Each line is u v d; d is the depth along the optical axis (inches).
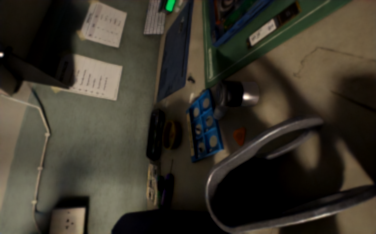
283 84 6.56
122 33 23.96
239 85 6.95
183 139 13.86
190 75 14.57
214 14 11.18
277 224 3.29
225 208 5.61
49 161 15.63
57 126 16.76
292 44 6.36
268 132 3.97
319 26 5.43
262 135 4.08
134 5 26.39
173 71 18.29
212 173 5.61
